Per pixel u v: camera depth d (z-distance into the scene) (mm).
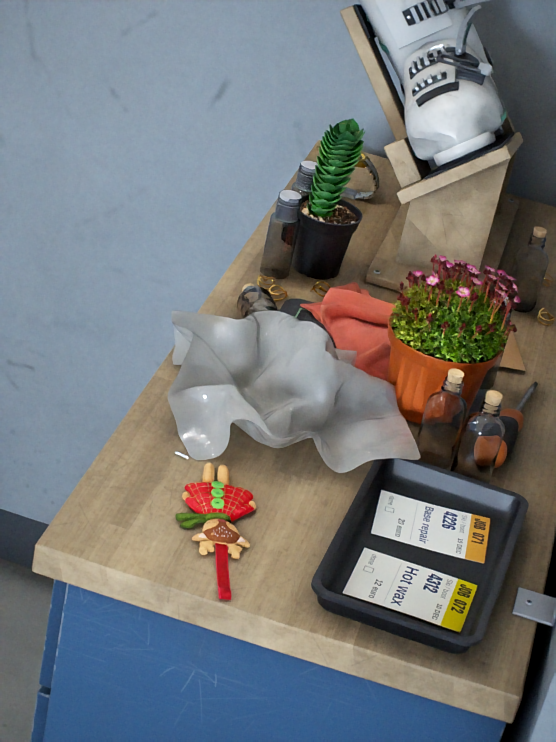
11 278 2593
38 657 2639
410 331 1643
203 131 2405
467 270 1672
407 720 1401
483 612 1401
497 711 1361
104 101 2423
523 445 1704
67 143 2468
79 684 1475
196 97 2385
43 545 1406
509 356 1858
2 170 2514
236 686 1430
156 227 2491
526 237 2166
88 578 1406
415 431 1687
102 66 2400
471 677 1362
